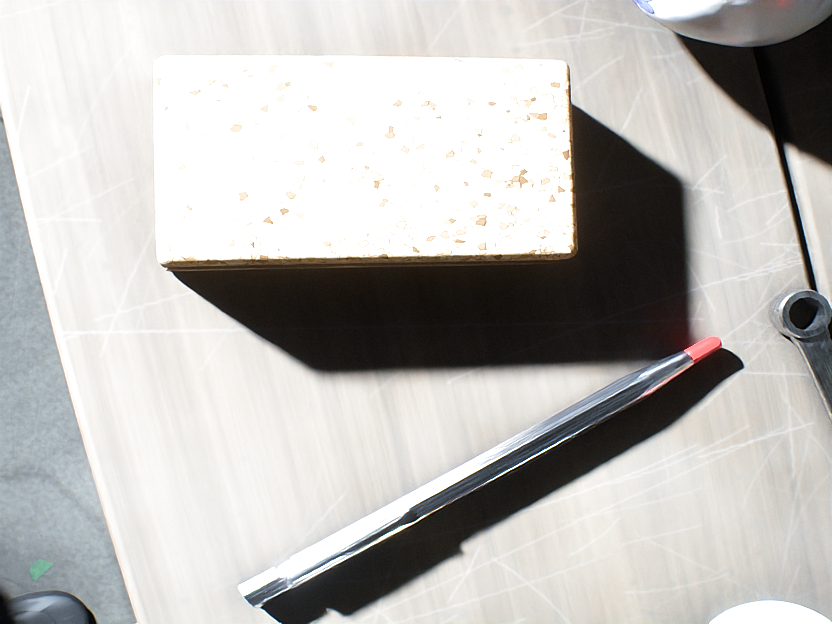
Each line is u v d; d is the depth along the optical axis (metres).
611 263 0.329
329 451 0.315
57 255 0.301
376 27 0.316
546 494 0.327
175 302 0.307
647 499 0.332
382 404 0.317
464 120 0.291
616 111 0.329
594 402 0.321
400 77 0.288
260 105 0.281
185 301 0.307
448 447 0.321
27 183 0.299
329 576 0.315
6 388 1.111
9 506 1.112
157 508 0.306
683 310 0.334
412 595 0.320
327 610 0.315
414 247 0.289
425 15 0.318
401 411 0.318
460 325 0.321
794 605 0.318
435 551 0.321
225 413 0.309
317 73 0.284
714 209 0.335
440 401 0.320
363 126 0.286
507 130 0.293
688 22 0.297
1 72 0.297
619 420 0.330
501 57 0.323
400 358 0.318
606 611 0.331
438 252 0.290
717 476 0.336
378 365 0.317
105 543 1.130
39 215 0.299
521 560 0.325
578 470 0.328
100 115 0.302
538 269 0.325
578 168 0.327
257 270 0.311
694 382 0.335
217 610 0.309
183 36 0.306
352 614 0.316
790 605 0.317
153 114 0.305
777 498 0.340
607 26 0.328
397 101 0.288
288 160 0.283
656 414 0.333
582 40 0.327
